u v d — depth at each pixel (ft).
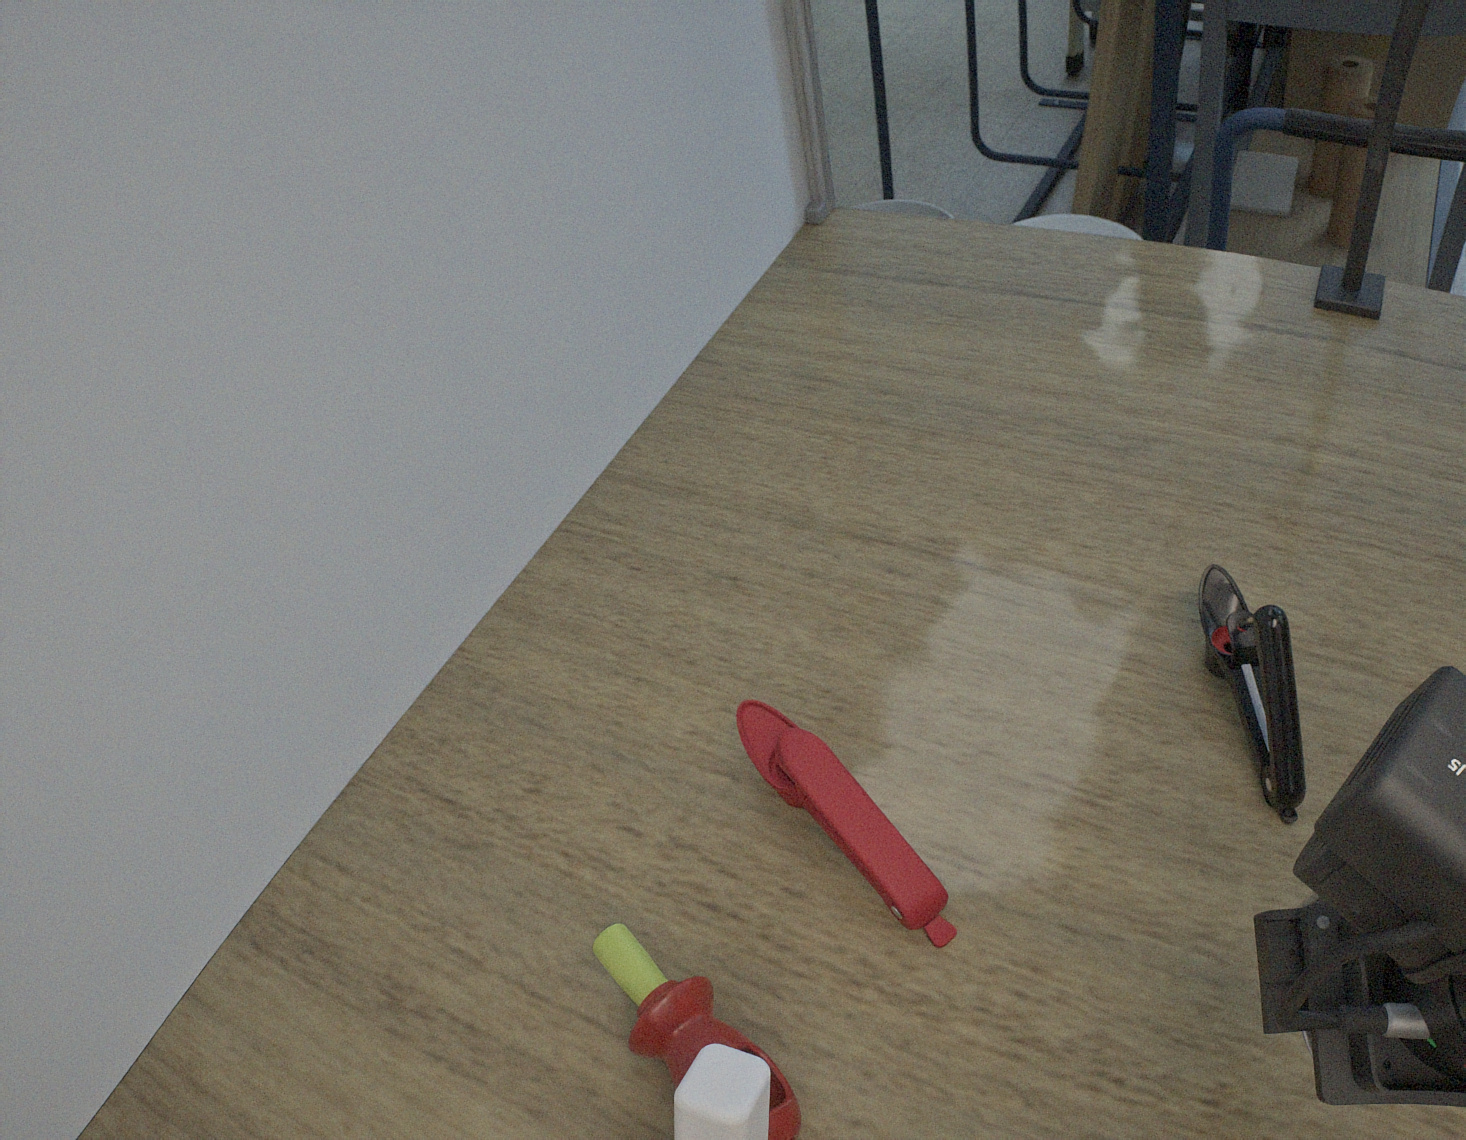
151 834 2.031
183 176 1.743
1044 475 2.748
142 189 1.682
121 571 1.844
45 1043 1.882
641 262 3.003
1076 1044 1.808
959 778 2.205
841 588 2.618
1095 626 2.398
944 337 3.219
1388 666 2.175
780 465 2.969
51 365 1.626
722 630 2.599
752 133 3.348
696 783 2.318
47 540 1.699
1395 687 2.138
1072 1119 1.724
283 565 2.170
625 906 2.153
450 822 2.372
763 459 3.000
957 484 2.786
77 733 1.834
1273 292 3.078
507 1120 1.902
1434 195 6.958
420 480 2.455
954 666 2.397
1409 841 0.798
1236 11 5.515
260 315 1.968
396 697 2.573
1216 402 2.809
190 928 2.171
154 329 1.781
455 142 2.279
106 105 1.574
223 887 2.231
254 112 1.829
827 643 2.510
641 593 2.737
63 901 1.869
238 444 2.000
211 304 1.869
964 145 9.653
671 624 2.645
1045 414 2.903
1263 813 2.022
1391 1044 1.067
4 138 1.448
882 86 6.741
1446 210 6.816
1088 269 3.316
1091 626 2.400
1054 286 3.288
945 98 10.374
